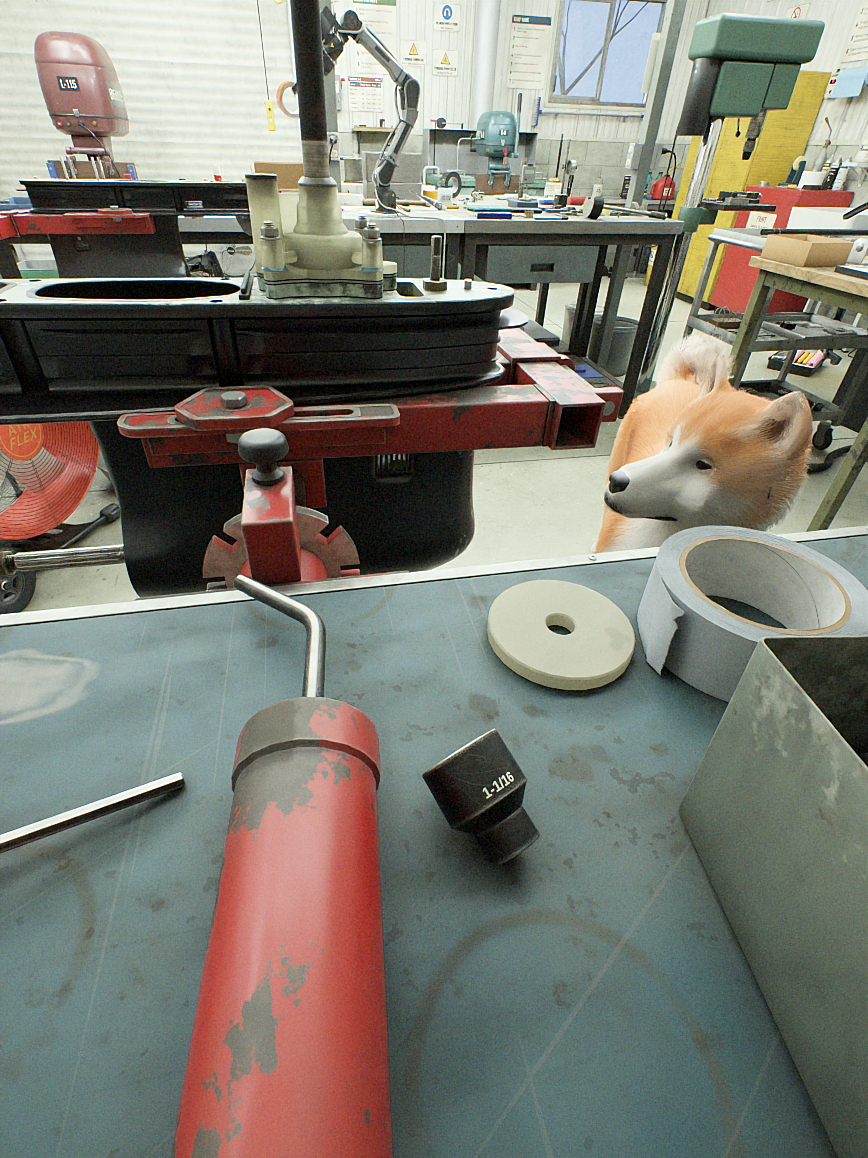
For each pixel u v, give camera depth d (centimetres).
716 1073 17.4
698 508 79.0
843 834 15.2
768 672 18.2
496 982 19.1
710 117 242.8
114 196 171.6
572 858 22.6
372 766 21.3
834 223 360.3
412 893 21.4
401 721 27.7
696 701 29.2
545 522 211.6
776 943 17.9
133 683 29.2
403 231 222.7
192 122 496.7
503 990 19.0
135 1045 17.6
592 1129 16.3
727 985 19.3
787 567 32.9
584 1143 16.1
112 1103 16.5
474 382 56.7
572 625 32.7
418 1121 16.4
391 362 53.8
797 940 17.0
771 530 211.3
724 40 220.2
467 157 546.4
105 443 55.2
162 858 22.1
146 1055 17.4
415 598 35.3
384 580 36.6
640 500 79.8
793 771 17.1
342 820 18.3
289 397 51.0
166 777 24.2
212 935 16.4
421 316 50.9
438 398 54.4
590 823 23.8
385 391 53.3
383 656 31.2
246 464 52.8
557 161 575.7
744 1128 16.4
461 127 513.4
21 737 26.4
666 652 29.5
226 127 503.9
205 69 478.3
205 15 459.5
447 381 56.0
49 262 316.3
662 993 19.0
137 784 24.7
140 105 483.5
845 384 290.6
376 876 18.3
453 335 54.1
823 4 415.1
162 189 173.2
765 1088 17.1
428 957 19.7
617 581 37.2
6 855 22.1
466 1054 17.6
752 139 250.7
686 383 139.6
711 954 20.0
